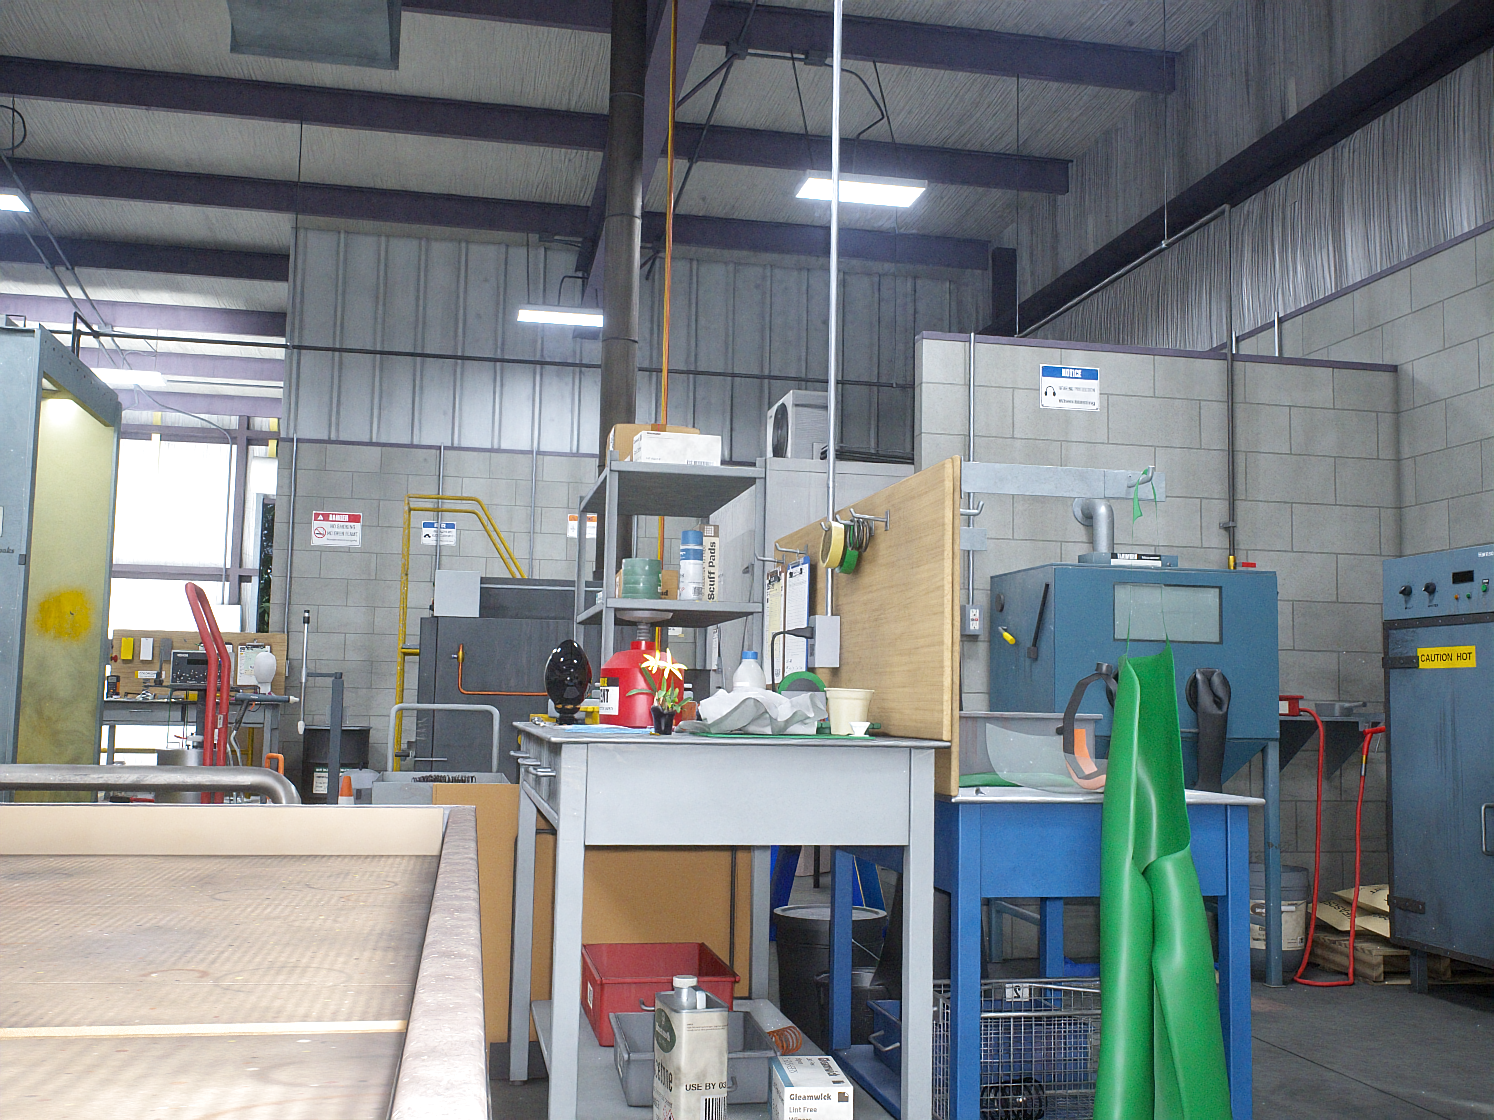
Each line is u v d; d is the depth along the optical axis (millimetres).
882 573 3019
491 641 6396
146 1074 618
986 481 2745
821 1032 3835
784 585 3802
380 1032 703
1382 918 5542
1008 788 2991
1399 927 5238
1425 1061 4177
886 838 2603
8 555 6561
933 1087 2933
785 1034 3226
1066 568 5232
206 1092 592
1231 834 2802
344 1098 587
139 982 813
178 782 1538
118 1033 706
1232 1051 2763
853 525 3096
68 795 8042
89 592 8158
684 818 2536
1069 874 2738
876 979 3782
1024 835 2728
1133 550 6017
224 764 4337
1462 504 5892
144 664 10704
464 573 6399
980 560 5881
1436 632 5104
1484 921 4814
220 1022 718
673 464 4163
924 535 2760
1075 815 2751
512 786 3865
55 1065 630
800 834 2573
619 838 2511
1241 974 2780
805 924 4070
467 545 11406
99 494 8215
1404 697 5261
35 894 1153
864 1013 3720
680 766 2543
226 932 988
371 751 11123
